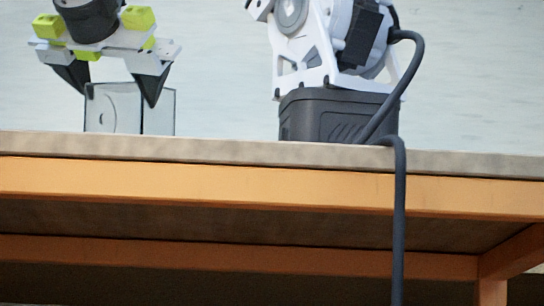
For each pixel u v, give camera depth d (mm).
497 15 2068
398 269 840
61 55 1566
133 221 1157
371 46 1091
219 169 878
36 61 2001
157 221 1152
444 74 2052
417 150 886
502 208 887
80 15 1487
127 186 873
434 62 2052
